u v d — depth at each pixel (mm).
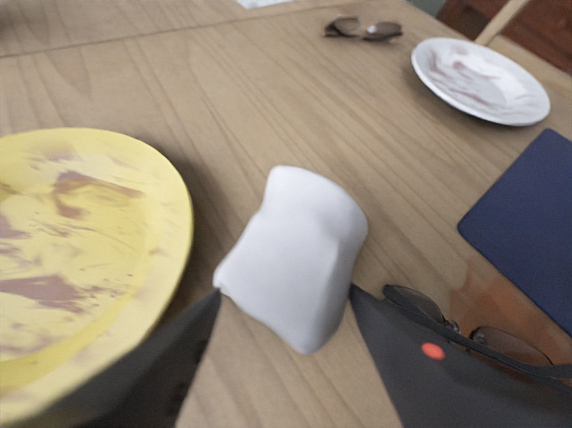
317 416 111
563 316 151
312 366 120
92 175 152
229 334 123
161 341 59
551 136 256
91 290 120
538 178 217
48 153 143
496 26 464
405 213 178
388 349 70
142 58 230
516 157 232
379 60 294
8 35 220
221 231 151
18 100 182
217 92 220
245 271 77
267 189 111
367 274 150
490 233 177
